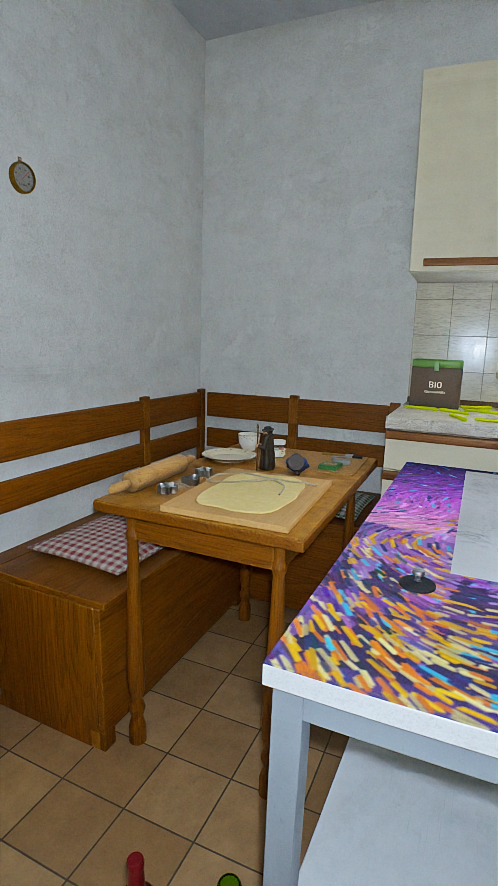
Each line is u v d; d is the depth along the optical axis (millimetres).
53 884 1014
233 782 1295
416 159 2047
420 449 1681
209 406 2601
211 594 1896
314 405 2368
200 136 2382
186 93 2233
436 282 2089
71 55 1605
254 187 2351
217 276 2505
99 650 1311
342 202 2199
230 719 1523
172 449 2391
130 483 1304
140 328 2126
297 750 588
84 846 1103
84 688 1362
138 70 1917
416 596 744
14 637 1451
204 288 2545
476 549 923
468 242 1735
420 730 507
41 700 1451
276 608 1147
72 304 1752
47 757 1349
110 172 1847
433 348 2141
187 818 1186
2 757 1339
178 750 1395
